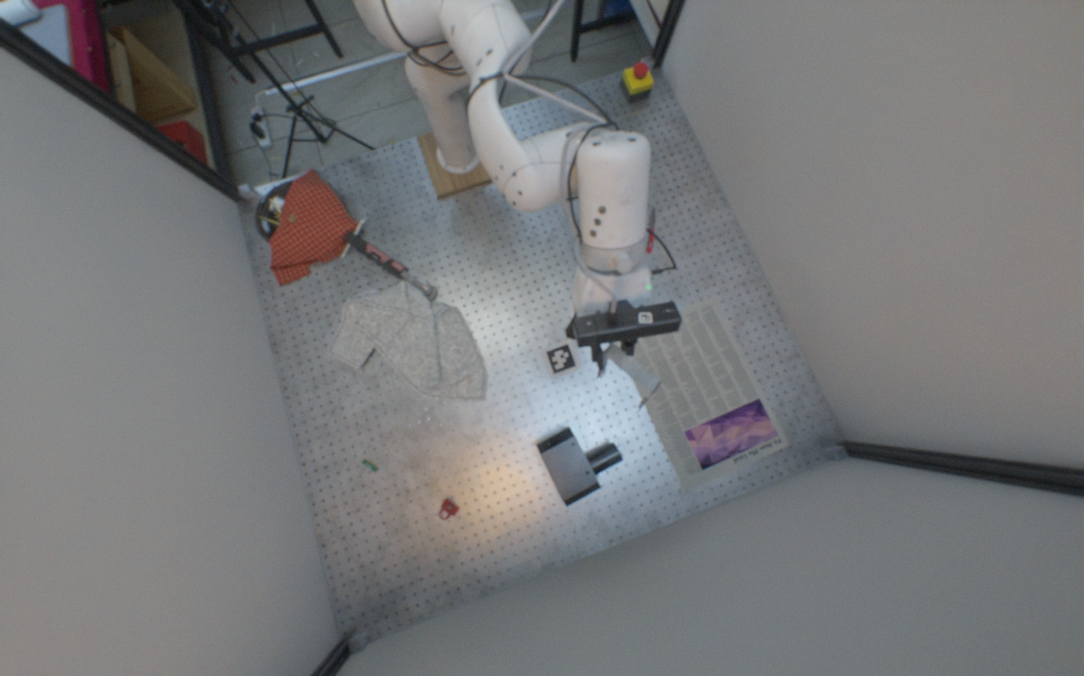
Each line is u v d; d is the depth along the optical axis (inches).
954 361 25.03
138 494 22.08
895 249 26.17
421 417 37.25
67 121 25.81
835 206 29.35
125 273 26.06
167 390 26.07
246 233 40.84
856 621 17.82
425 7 16.40
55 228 22.72
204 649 22.63
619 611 25.12
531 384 37.78
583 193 15.37
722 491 35.88
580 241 17.16
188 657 21.66
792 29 27.81
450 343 38.40
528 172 15.12
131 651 19.26
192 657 21.86
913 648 15.59
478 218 41.04
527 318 39.01
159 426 24.66
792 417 37.09
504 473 36.27
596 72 78.70
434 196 41.53
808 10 26.26
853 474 31.90
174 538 23.16
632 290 18.22
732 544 28.10
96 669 17.78
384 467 36.42
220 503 26.99
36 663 16.05
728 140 37.96
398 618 34.06
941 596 17.49
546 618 27.41
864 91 24.64
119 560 20.10
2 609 15.66
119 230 26.75
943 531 21.54
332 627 33.37
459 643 28.33
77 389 20.95
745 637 19.26
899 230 25.50
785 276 36.88
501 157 15.43
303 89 78.26
